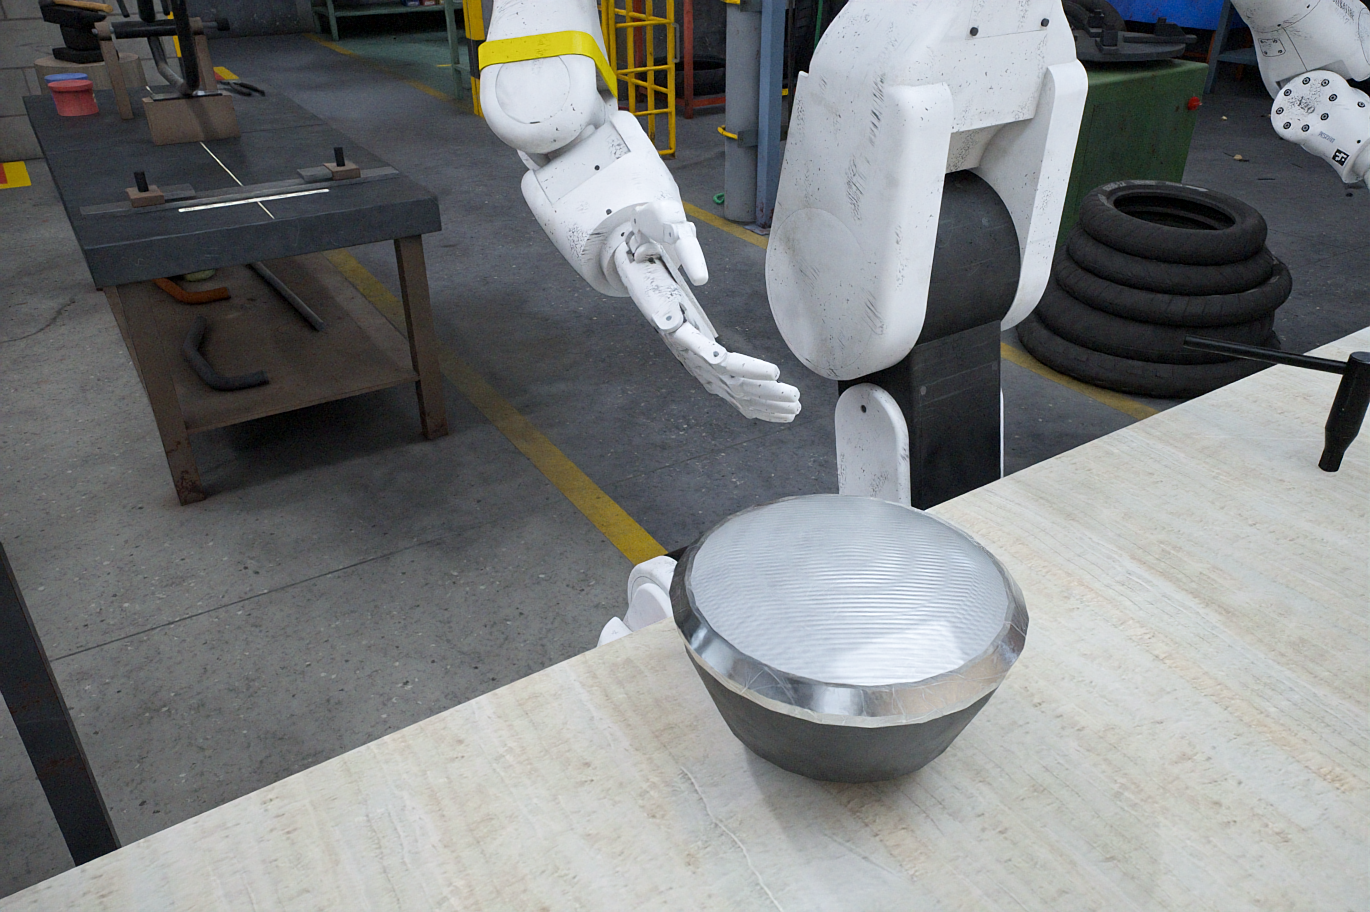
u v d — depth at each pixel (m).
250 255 2.096
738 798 0.528
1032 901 0.476
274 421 2.627
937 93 0.733
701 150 5.126
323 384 2.417
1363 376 0.764
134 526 2.212
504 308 3.297
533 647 1.861
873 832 0.510
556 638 1.882
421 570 2.067
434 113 5.905
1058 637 0.637
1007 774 0.542
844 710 0.452
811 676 0.460
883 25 0.745
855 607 0.481
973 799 0.527
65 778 1.079
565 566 2.076
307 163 2.489
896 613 0.478
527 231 3.995
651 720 0.576
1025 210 0.847
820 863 0.494
